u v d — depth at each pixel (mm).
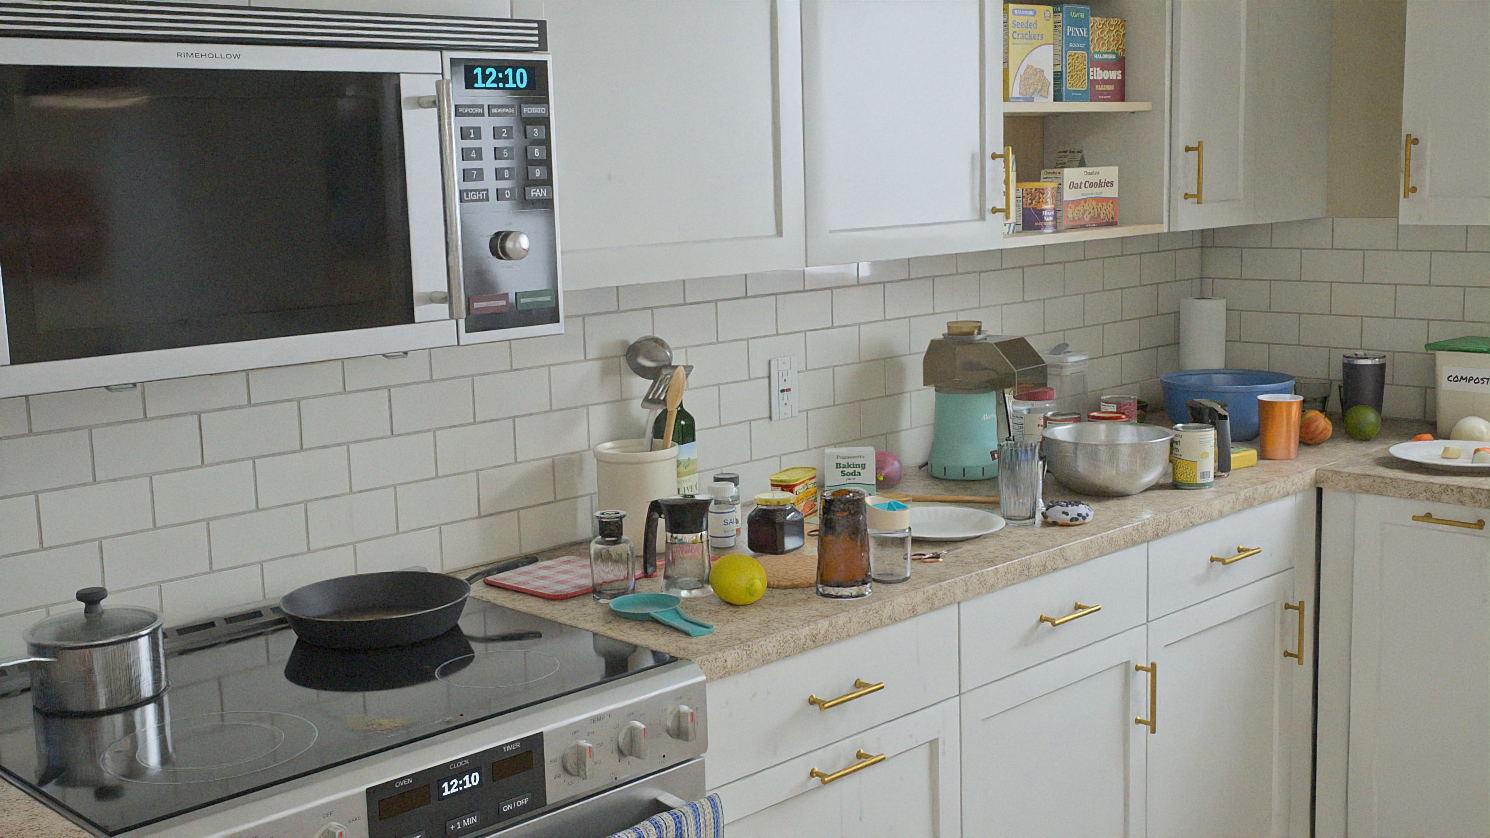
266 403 2393
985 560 2619
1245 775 3231
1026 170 3587
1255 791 3265
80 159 1790
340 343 2009
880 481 3175
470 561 2664
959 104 2924
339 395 2473
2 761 1848
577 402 2787
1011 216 3214
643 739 2023
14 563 2166
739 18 2541
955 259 3448
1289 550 3257
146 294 1853
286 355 1960
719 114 2530
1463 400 3498
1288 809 3350
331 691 2054
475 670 2121
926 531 2819
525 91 2162
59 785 1770
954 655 2546
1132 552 2868
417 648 2225
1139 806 2957
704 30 2494
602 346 2813
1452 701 3167
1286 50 3678
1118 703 2895
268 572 2418
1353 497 3267
